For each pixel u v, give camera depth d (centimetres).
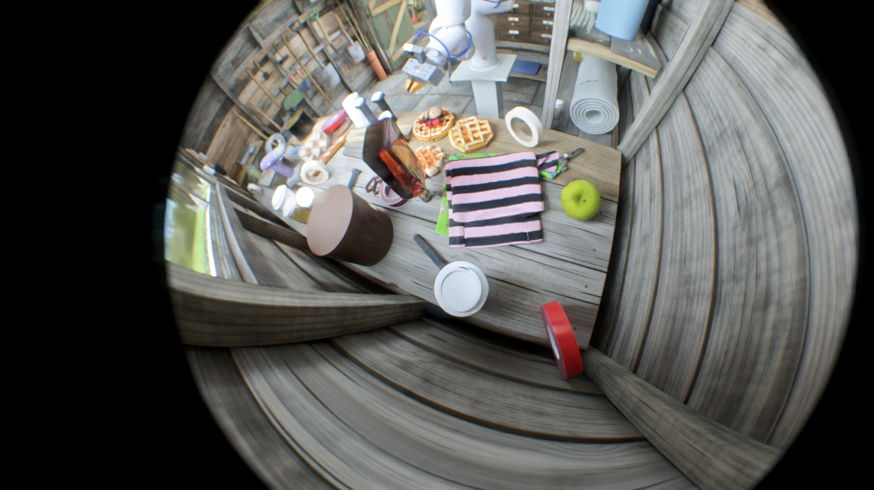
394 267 46.0
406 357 23.1
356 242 35.1
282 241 40.0
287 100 85.1
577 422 17.2
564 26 28.1
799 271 5.0
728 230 16.8
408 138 55.8
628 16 23.5
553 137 54.3
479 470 8.4
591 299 43.3
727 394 8.8
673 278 26.7
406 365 20.7
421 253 46.7
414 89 42.0
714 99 17.6
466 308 30.5
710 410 9.7
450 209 47.0
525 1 80.0
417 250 47.0
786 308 5.8
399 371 18.4
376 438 7.8
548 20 93.4
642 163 47.5
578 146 53.4
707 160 21.8
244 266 9.8
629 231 47.6
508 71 58.9
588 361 37.4
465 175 47.1
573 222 47.8
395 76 196.1
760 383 5.4
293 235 44.4
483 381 24.6
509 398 21.2
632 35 29.0
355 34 116.4
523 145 53.6
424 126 53.1
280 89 70.4
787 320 5.3
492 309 43.3
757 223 11.7
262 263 13.1
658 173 37.4
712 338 15.0
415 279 45.2
